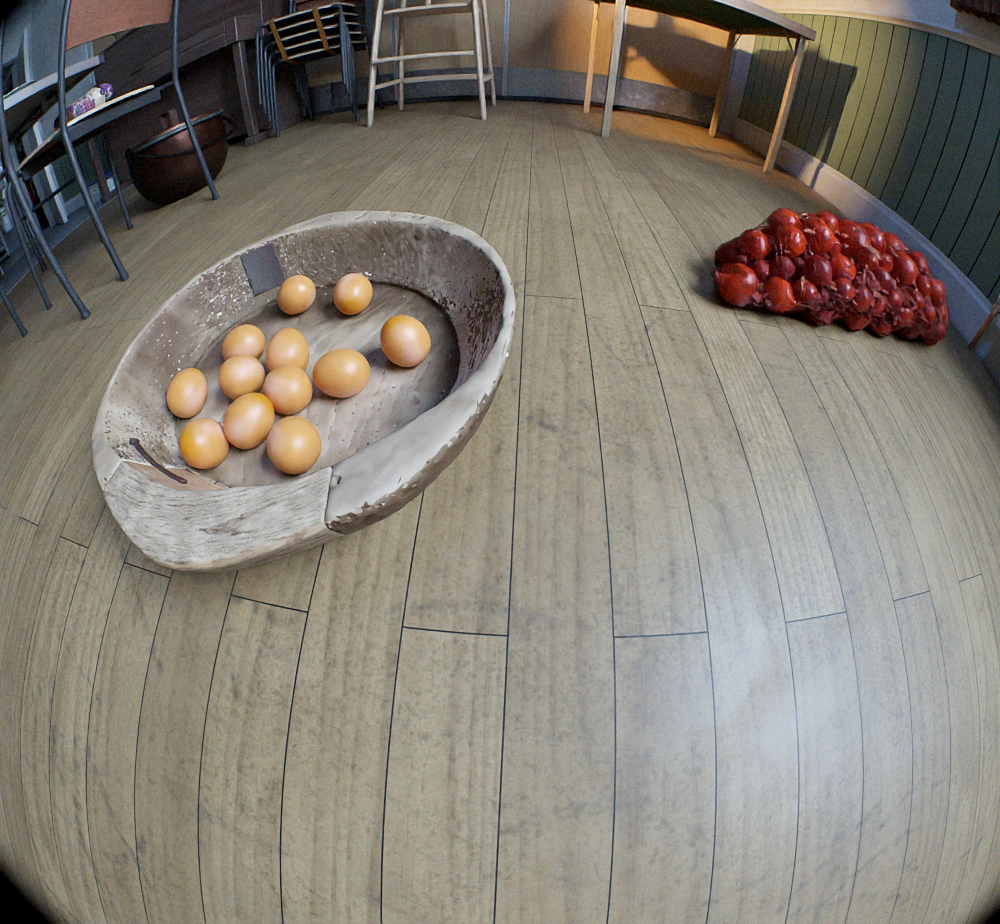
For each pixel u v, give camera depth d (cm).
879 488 35.2
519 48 155.7
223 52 106.4
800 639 26.3
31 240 69.9
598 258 58.4
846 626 26.5
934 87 41.5
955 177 51.8
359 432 33.7
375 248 45.7
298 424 28.6
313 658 24.9
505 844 18.0
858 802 16.5
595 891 15.6
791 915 11.0
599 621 27.8
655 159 105.4
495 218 66.2
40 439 34.2
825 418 41.0
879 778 17.3
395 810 19.0
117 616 23.6
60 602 22.5
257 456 31.7
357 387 34.4
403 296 45.8
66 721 15.5
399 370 38.3
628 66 159.8
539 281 53.3
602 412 39.6
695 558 30.8
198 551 19.1
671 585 29.5
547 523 32.5
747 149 156.6
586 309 49.8
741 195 92.2
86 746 15.0
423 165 88.8
